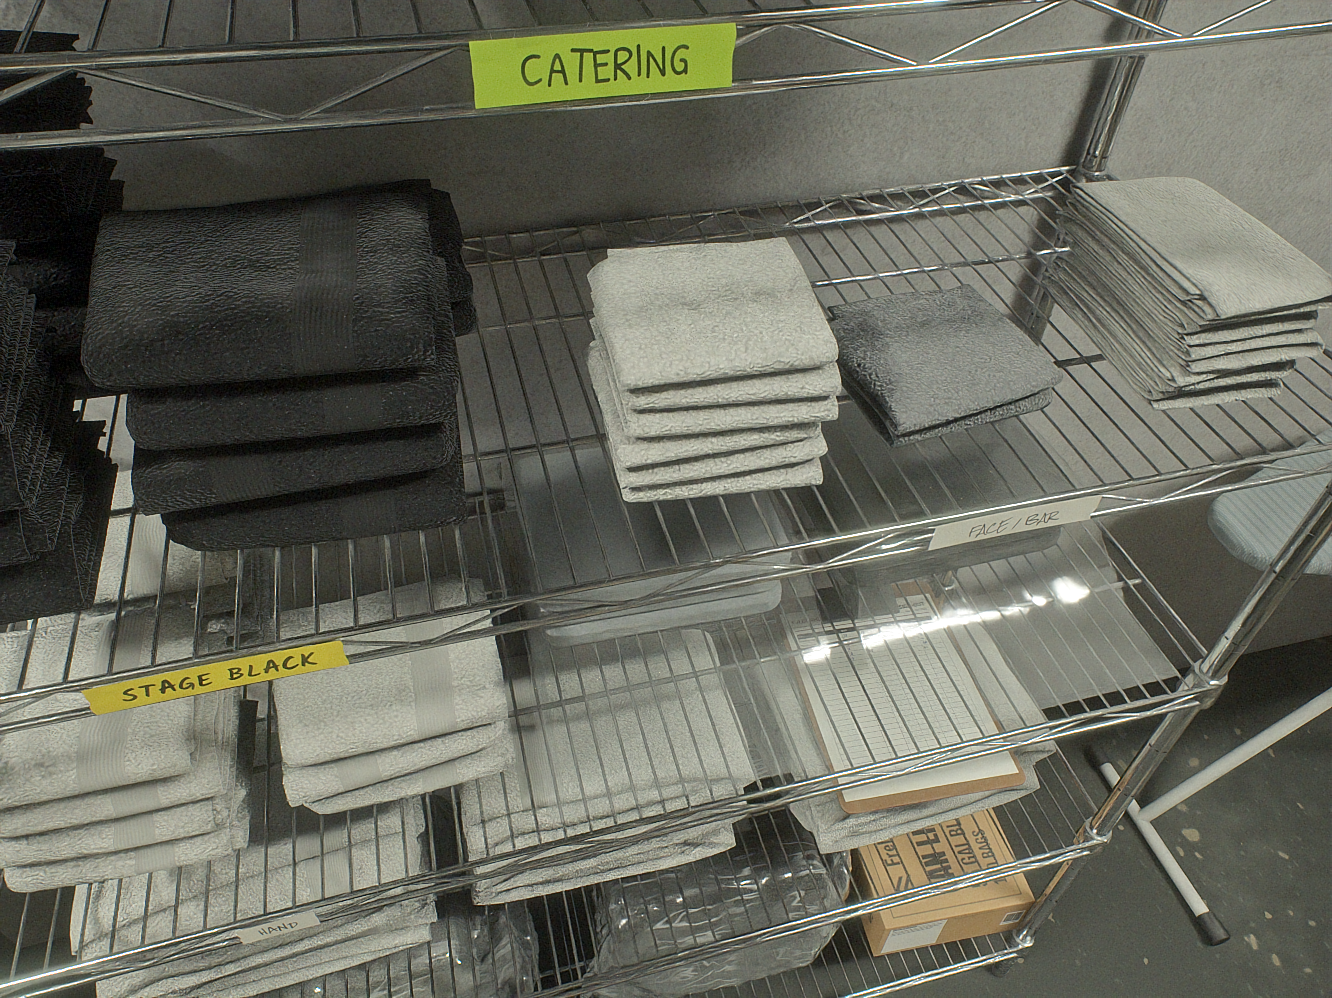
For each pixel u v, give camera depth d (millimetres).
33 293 687
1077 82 1027
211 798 838
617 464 666
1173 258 761
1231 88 1085
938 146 1035
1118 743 1957
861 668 1272
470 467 1170
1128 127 1084
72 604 606
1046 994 1622
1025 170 1086
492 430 1139
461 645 883
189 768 770
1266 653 2125
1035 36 978
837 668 1271
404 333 563
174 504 602
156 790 799
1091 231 832
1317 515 865
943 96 996
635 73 415
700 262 695
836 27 916
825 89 956
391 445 623
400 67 394
